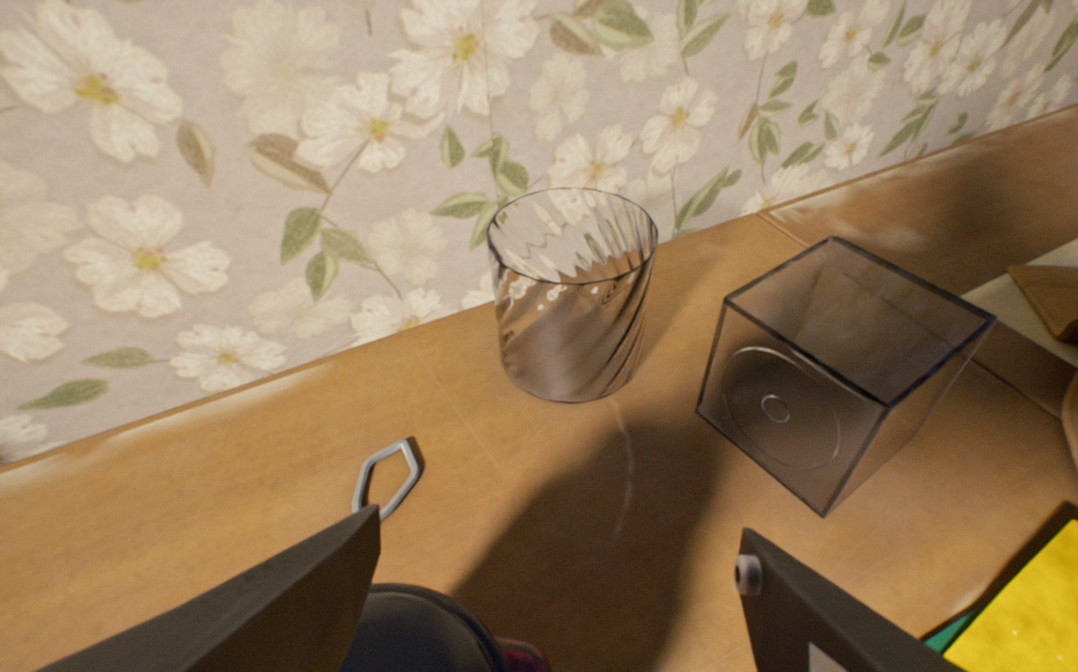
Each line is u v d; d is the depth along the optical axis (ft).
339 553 0.286
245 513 0.863
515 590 0.775
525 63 1.050
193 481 0.904
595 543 0.821
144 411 1.123
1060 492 0.867
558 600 0.765
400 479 0.900
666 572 0.789
